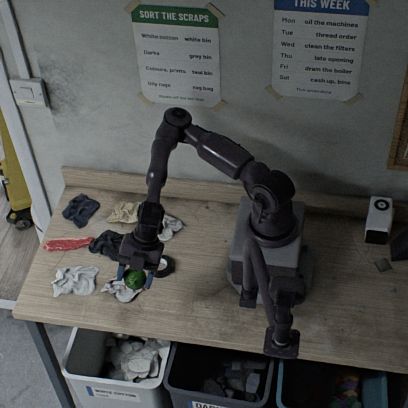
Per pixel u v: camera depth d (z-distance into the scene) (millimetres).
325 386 2490
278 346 1294
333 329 1827
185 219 2091
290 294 1205
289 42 1681
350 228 2040
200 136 1763
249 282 1634
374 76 1711
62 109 1987
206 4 1648
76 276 1959
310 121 1853
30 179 2220
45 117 2023
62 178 2209
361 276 1930
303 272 1890
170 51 1765
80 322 1876
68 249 2031
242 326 1845
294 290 1223
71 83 1908
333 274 1939
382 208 1911
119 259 1633
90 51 1815
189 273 1963
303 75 1745
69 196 2171
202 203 2128
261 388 2450
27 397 2682
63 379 2245
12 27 1783
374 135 1849
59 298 1928
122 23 1732
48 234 2077
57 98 1959
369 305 1869
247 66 1759
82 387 2234
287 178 1696
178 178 2103
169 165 2076
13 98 1973
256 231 1790
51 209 2337
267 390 2115
